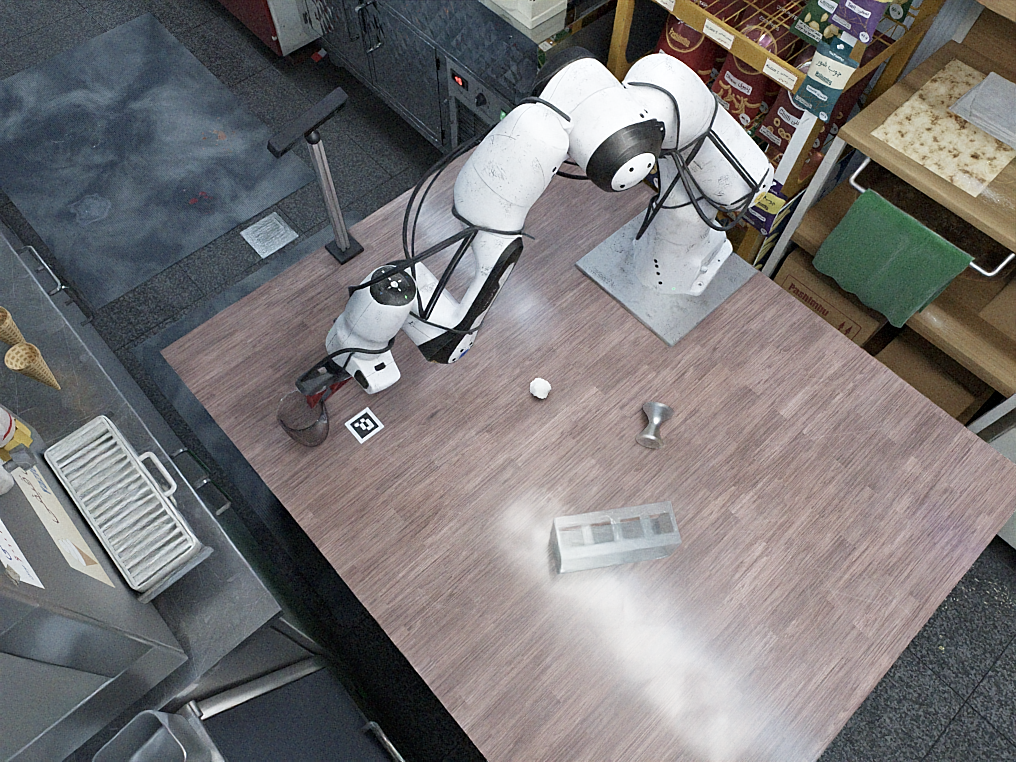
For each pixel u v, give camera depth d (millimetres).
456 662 1192
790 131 1906
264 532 2108
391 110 2907
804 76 1583
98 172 2728
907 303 1756
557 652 1201
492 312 1508
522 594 1243
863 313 2010
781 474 1351
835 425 1399
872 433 1392
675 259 1441
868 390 1435
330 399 1410
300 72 3000
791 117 1881
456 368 1446
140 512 1114
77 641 829
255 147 2799
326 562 2066
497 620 1223
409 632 1212
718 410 1411
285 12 2791
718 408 1413
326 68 3013
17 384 1336
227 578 1179
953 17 1831
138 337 2407
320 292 1526
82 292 2484
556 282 1546
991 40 1754
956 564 1278
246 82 2968
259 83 2967
